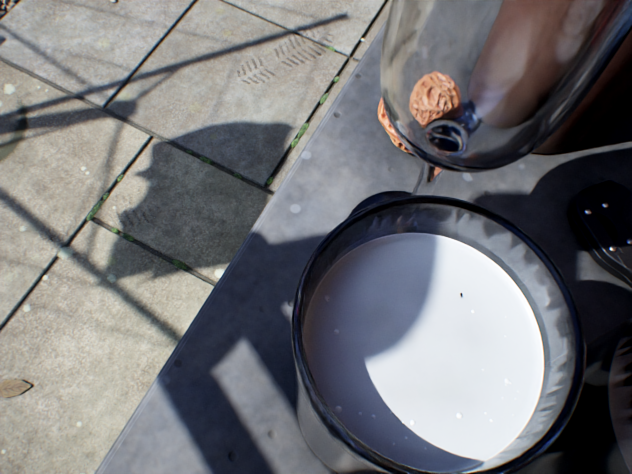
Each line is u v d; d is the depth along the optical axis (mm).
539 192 306
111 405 1109
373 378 147
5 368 1127
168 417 250
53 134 1351
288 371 261
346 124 318
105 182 1307
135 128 1370
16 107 1376
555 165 314
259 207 1300
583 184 310
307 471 244
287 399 256
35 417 1093
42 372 1128
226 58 1471
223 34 1503
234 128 1385
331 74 1467
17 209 1268
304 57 1485
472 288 159
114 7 1522
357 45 1521
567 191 308
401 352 151
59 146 1339
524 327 155
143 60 1459
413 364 149
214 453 245
